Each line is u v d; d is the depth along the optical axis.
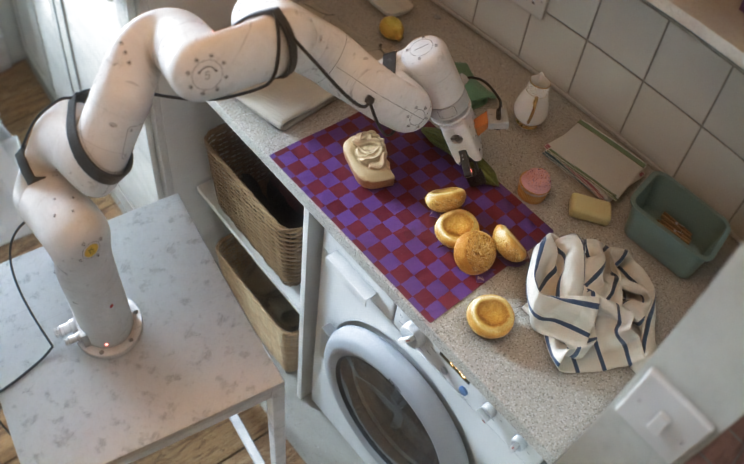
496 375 1.000
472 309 1.027
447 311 1.065
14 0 2.457
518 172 1.280
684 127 1.227
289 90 1.347
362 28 1.533
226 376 1.070
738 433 1.932
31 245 2.140
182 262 1.202
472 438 1.210
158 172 1.694
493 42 1.540
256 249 1.659
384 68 0.940
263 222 1.512
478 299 1.038
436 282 1.098
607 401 0.984
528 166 1.293
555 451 0.926
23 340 1.062
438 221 1.137
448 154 1.289
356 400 1.554
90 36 1.667
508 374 1.002
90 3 1.540
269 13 0.786
